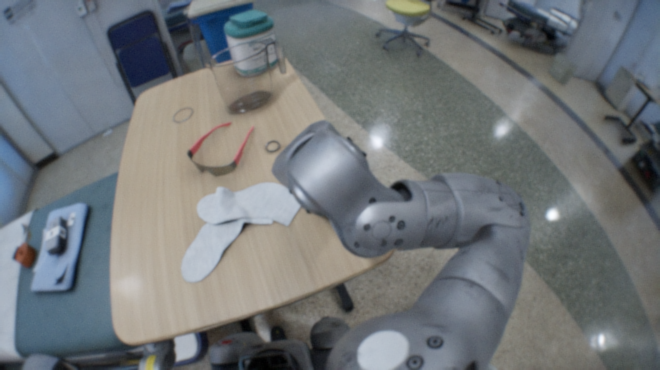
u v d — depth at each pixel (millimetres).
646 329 645
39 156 1518
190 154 457
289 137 514
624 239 1141
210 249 362
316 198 154
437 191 184
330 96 2043
